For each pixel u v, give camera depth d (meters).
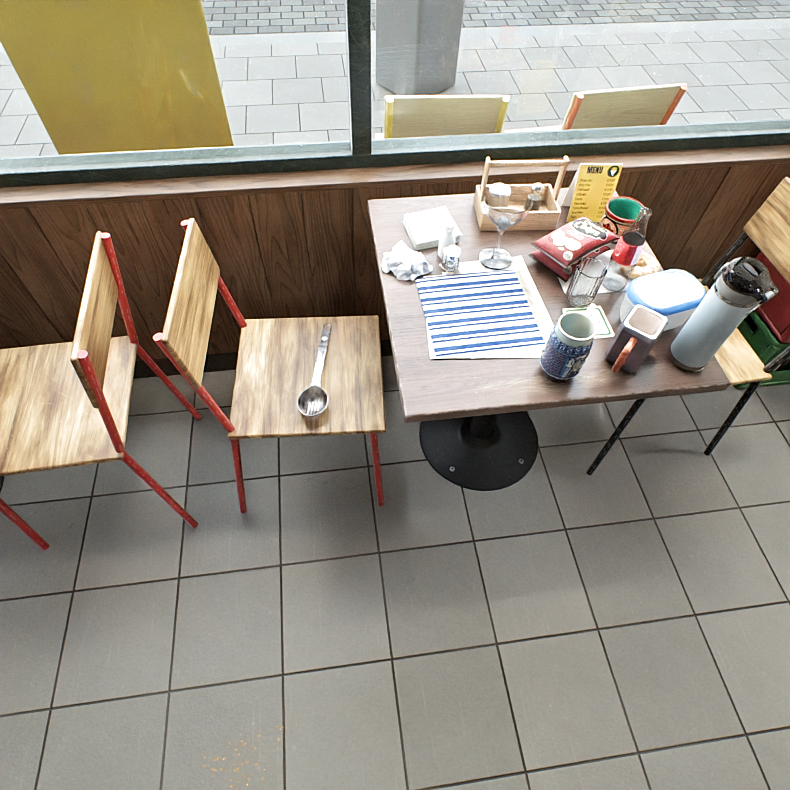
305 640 1.525
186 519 1.642
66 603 1.564
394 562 1.657
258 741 1.386
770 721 1.442
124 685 1.450
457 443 1.878
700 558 1.690
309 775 1.349
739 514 1.777
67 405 1.395
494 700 1.453
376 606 1.582
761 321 1.905
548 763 1.376
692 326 1.082
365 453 1.869
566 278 1.278
